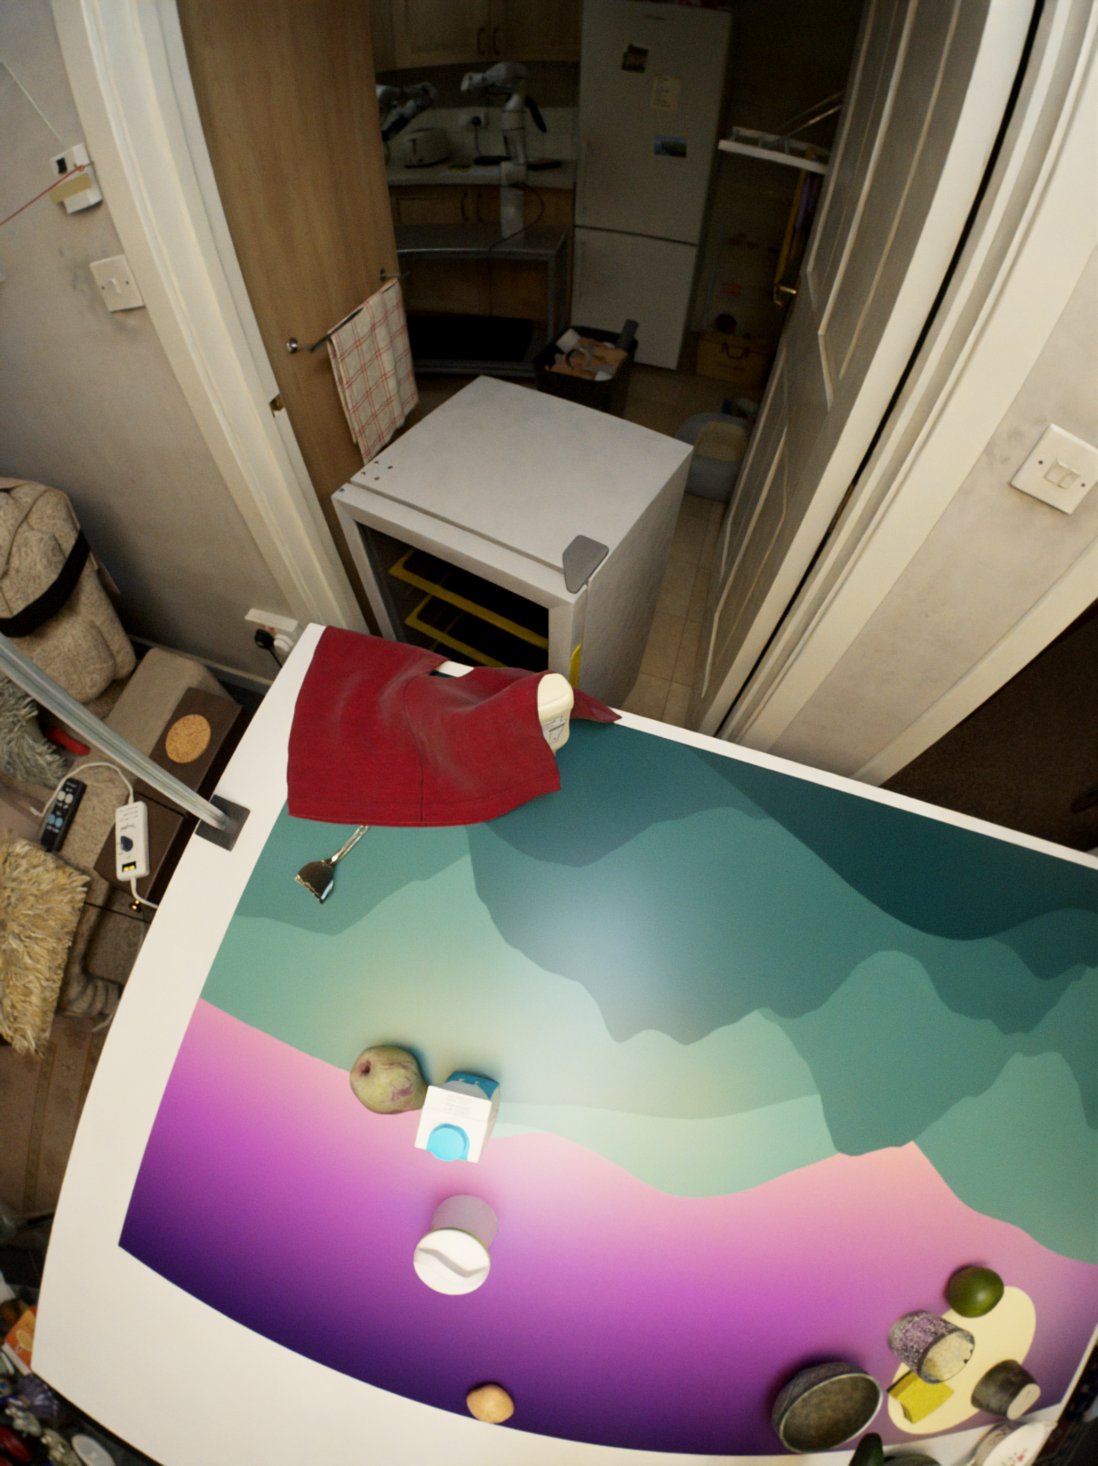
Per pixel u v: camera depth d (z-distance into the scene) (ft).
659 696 5.694
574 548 2.778
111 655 3.276
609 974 2.029
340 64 1.917
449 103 6.322
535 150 6.946
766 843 2.262
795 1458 0.998
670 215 6.086
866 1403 1.009
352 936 2.067
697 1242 1.558
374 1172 1.666
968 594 2.036
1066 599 1.768
